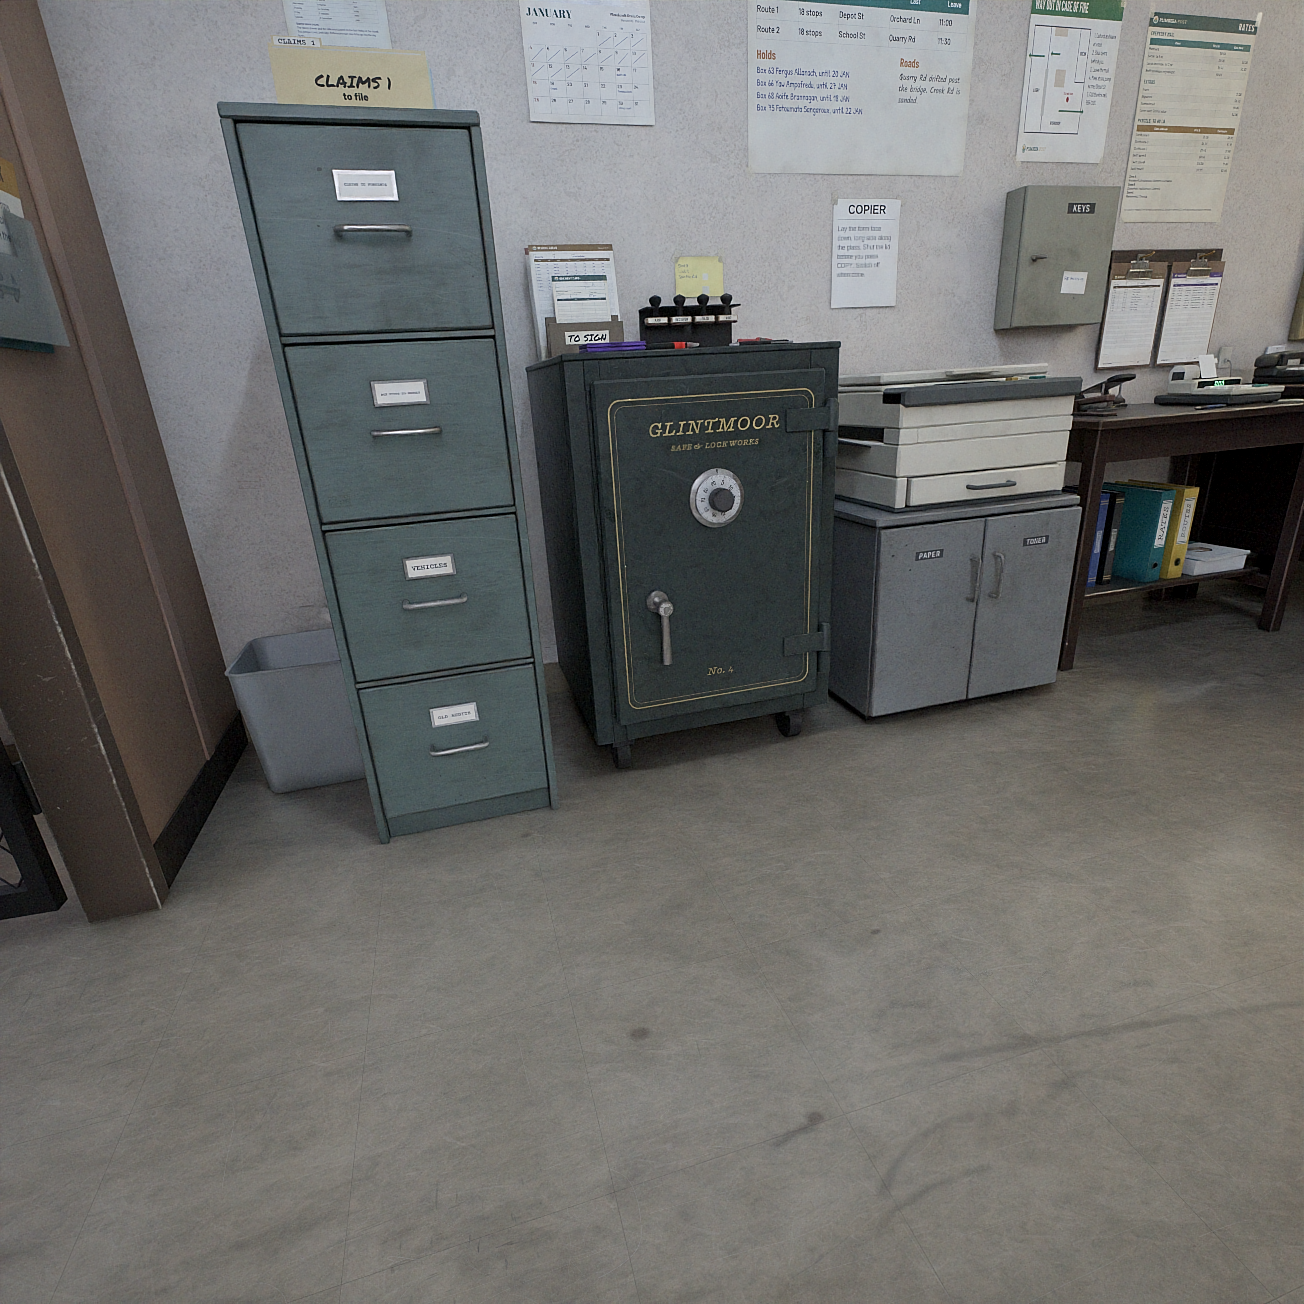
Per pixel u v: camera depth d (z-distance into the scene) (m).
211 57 1.558
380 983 1.167
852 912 1.260
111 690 1.334
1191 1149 0.852
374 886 1.403
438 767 1.510
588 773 1.770
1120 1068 0.954
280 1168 0.892
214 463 1.806
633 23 1.748
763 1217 0.809
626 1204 0.830
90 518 1.354
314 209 1.144
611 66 1.764
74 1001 1.168
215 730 1.821
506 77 1.716
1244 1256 0.748
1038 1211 0.799
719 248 1.974
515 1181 0.861
